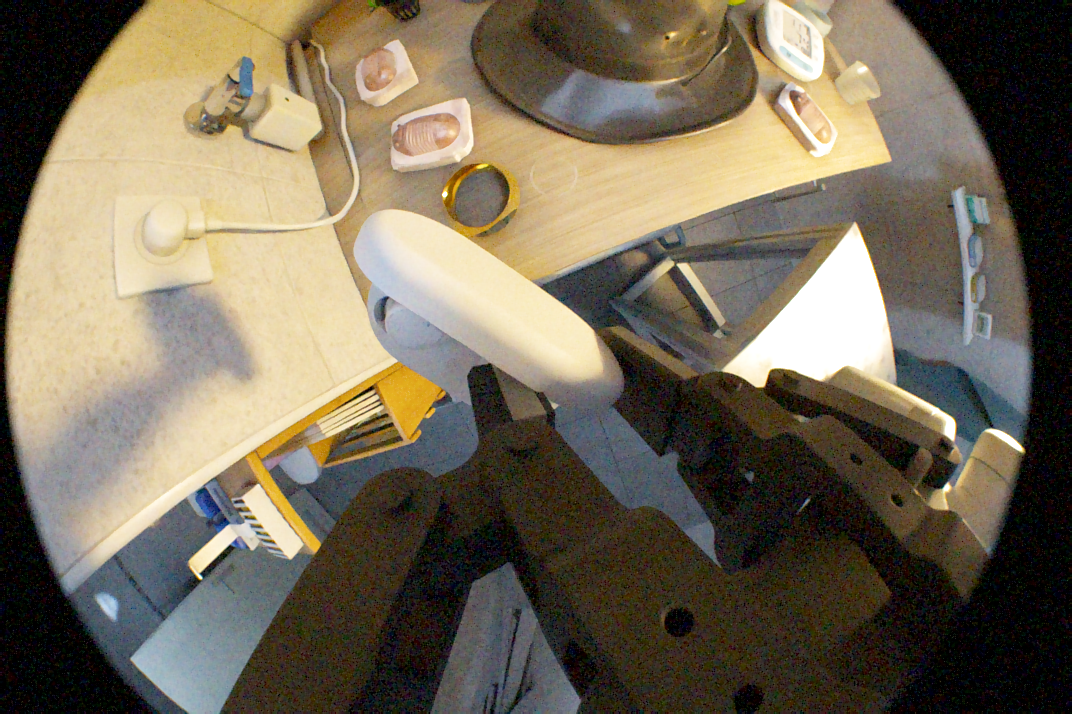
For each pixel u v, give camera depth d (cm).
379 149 27.6
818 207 64.9
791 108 16.7
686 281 97.2
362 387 31.9
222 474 18.0
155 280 8.9
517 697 76.6
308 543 17.4
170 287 10.3
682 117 21.0
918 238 25.1
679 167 24.0
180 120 8.9
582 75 20.5
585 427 131.0
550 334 5.8
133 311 7.6
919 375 33.1
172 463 8.6
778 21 10.4
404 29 21.9
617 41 15.5
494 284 6.0
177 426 9.7
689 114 20.7
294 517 17.5
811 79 13.8
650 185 25.1
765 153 21.1
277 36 19.1
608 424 129.0
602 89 21.1
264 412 16.8
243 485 17.2
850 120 14.8
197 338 12.6
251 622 79.2
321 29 21.6
